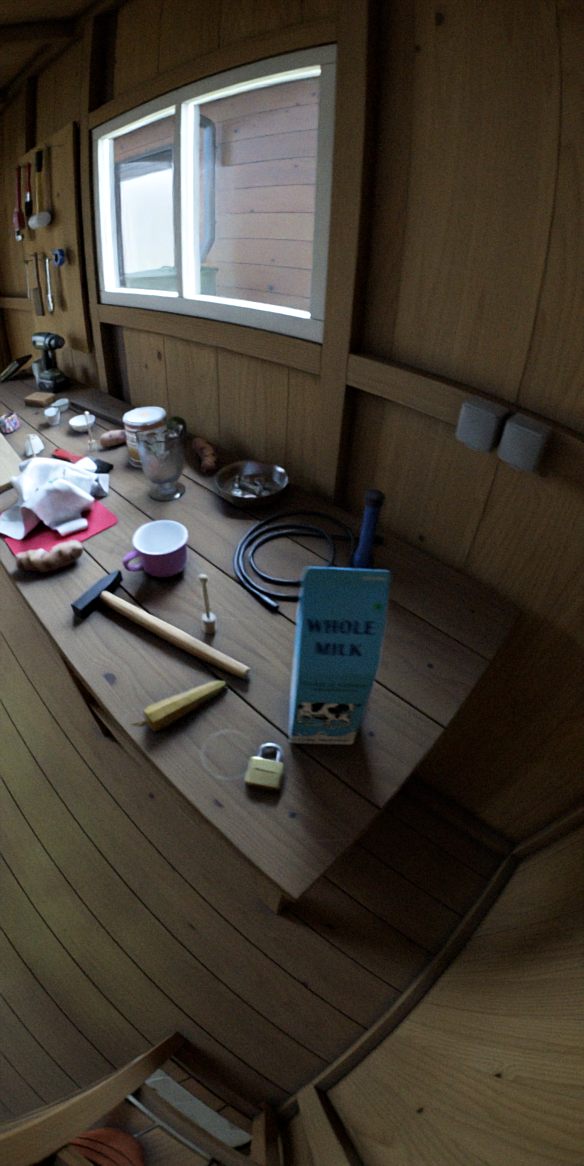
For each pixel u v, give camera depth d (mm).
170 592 748
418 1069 428
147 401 1368
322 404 848
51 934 889
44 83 876
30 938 863
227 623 702
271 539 859
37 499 787
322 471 935
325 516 912
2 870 1011
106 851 1124
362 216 591
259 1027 743
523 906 759
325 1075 591
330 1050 683
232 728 565
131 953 888
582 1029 241
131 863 1105
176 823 1220
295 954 921
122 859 1112
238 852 456
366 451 879
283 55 460
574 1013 284
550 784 898
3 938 839
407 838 1189
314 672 446
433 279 606
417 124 456
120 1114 276
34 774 1288
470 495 758
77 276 1213
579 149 332
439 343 660
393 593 759
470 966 717
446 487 787
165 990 812
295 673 484
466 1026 474
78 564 793
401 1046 571
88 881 1041
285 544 849
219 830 461
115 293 1163
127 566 724
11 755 1327
